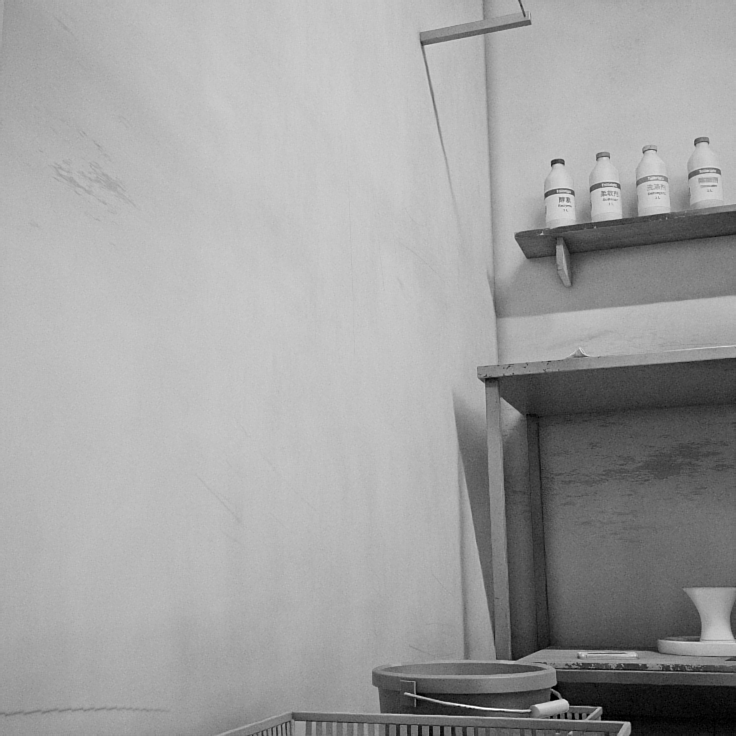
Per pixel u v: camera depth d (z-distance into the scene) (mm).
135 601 1008
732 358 2142
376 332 1842
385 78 2038
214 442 1197
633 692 2651
